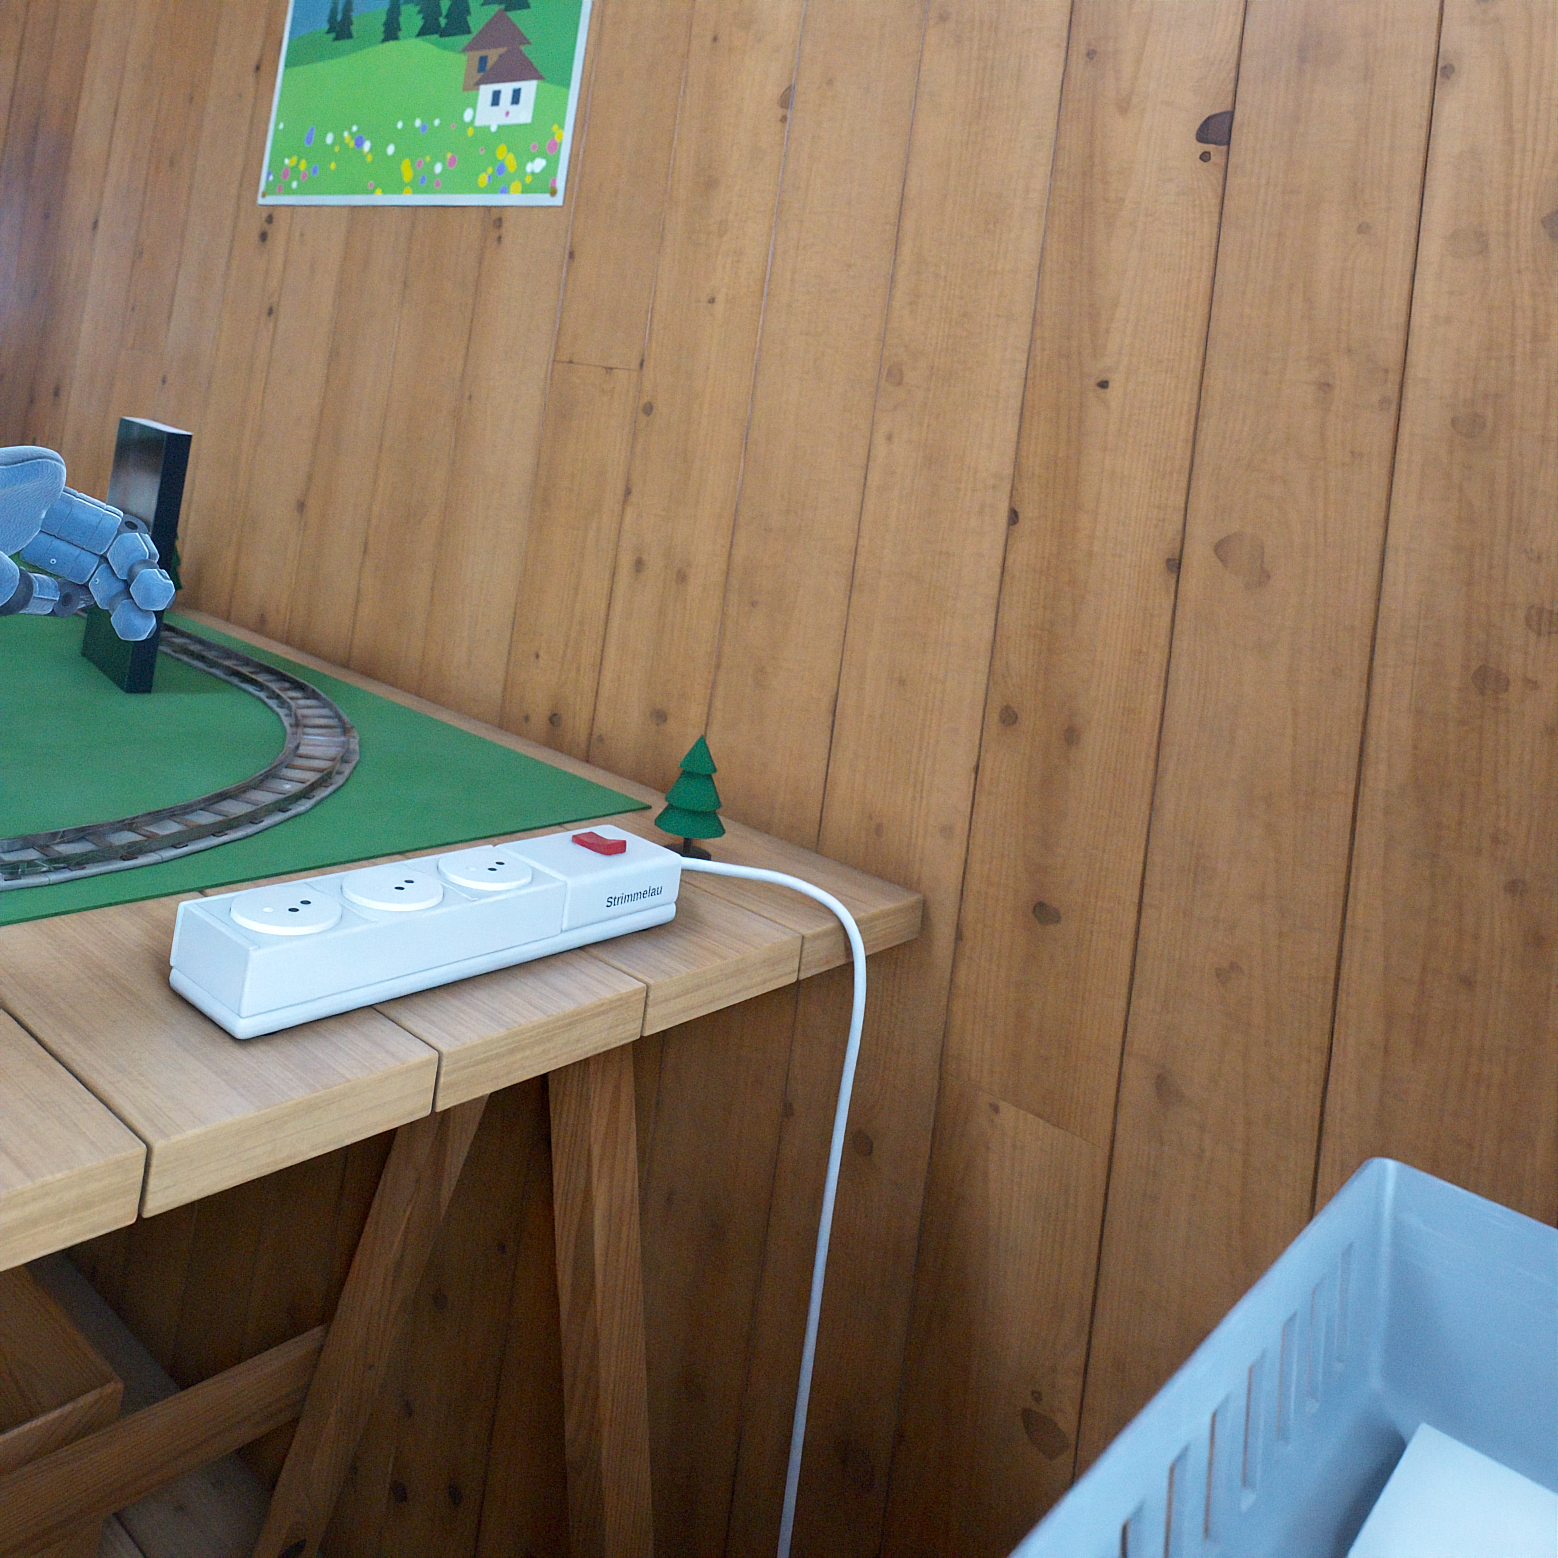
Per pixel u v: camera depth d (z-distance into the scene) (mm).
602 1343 862
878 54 997
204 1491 1213
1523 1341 373
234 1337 1284
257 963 563
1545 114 711
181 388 1586
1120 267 852
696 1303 953
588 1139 888
